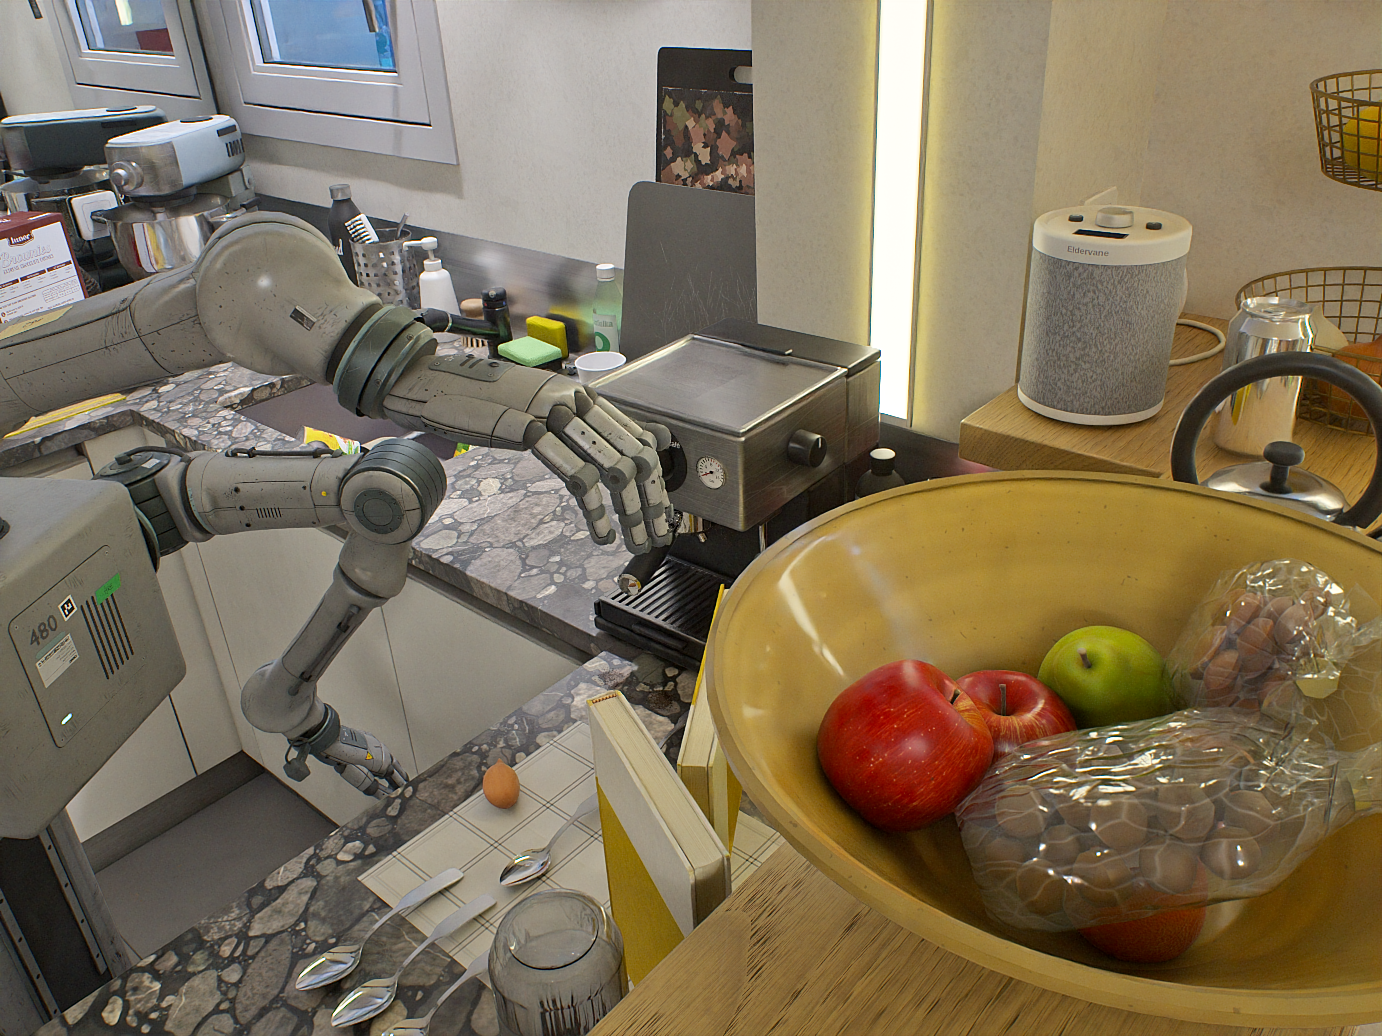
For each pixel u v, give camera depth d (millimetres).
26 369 633
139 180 2090
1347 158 932
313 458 1171
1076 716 572
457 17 1888
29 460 1874
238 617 2013
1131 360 980
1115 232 968
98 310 618
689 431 1040
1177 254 946
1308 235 1166
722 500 1050
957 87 1062
